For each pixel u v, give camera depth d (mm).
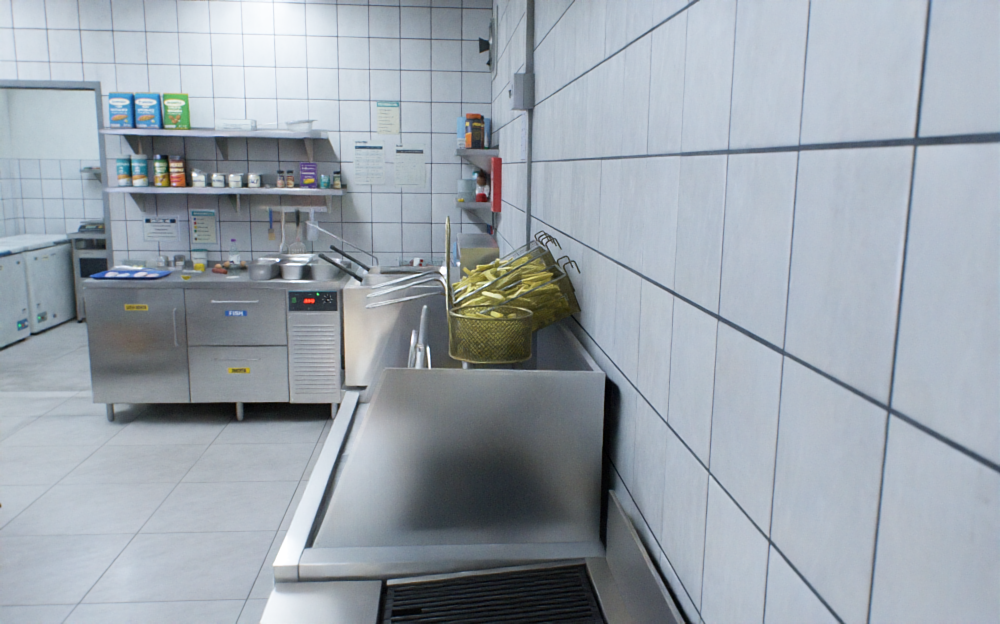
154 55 5416
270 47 5464
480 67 5594
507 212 4325
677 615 1088
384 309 2662
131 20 5367
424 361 1877
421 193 5716
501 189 4733
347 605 1430
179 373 5114
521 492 1593
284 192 5374
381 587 1496
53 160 8646
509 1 4185
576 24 2115
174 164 5345
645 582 1239
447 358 2626
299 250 5671
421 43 5536
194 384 5134
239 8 5407
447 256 1872
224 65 5463
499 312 1993
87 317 5009
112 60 5402
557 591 1444
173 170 5353
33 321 7710
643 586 1251
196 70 5454
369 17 5481
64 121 8588
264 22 5434
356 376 2694
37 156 8628
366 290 2646
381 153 5640
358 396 2619
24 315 7511
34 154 8623
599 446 1589
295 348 5140
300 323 5118
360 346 2677
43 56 5364
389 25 5499
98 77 5414
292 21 5447
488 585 1485
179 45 5418
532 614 1375
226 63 5461
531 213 3175
